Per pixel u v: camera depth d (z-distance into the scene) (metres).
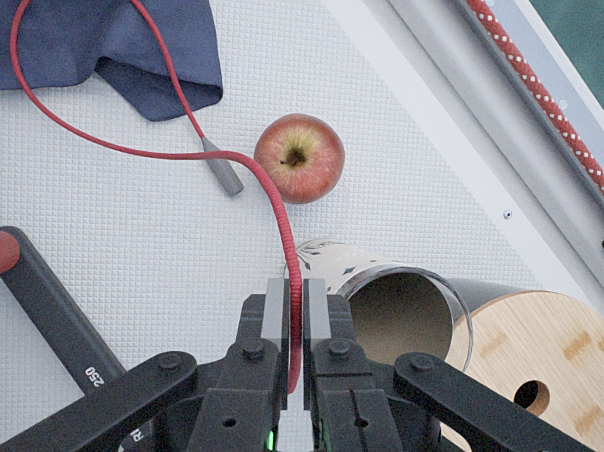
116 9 0.334
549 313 0.325
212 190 0.383
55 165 0.361
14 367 0.369
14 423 0.373
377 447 0.089
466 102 0.453
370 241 0.410
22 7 0.333
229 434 0.092
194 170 0.379
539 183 0.455
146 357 0.386
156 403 0.109
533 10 0.464
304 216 0.398
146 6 0.332
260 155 0.339
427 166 0.412
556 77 0.418
